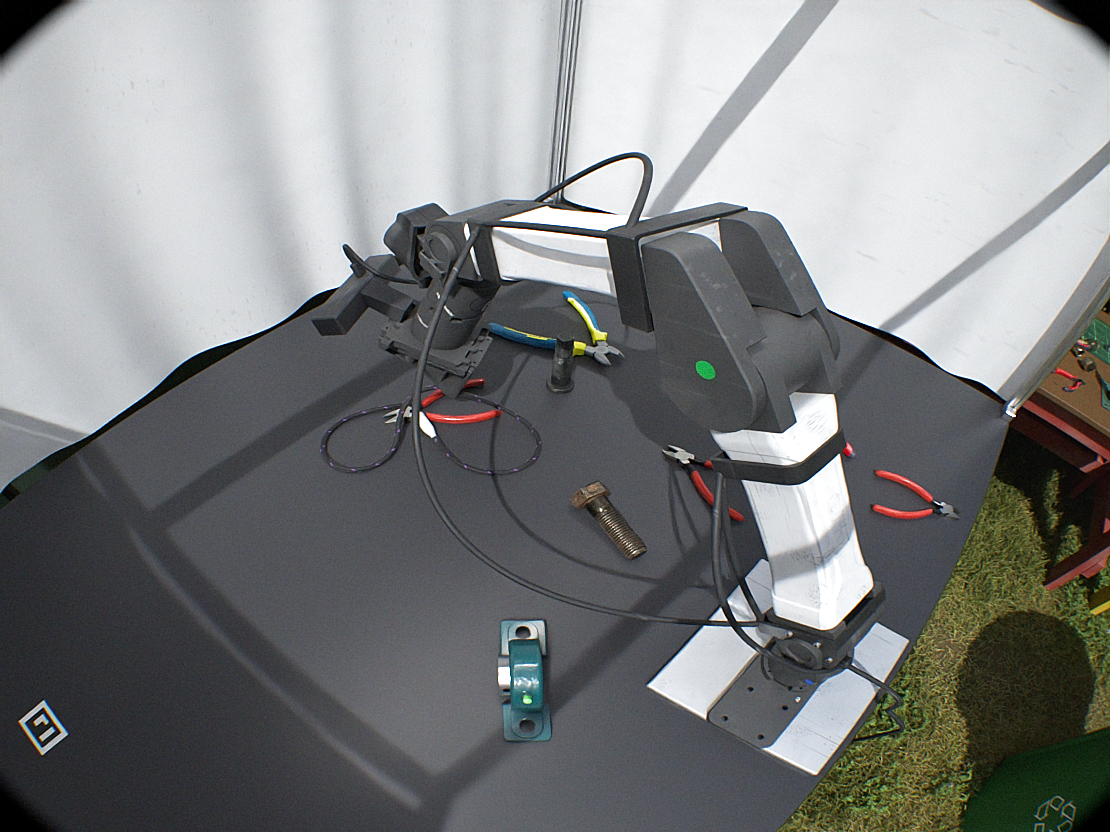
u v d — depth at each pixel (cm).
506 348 81.2
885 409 78.0
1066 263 61.6
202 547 57.6
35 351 53.3
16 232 43.0
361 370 77.0
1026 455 188.7
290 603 54.5
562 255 38.3
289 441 68.4
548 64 85.8
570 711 49.3
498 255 42.8
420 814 41.0
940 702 125.2
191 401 71.7
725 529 40.5
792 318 33.3
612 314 87.6
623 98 88.6
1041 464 185.6
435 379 66.5
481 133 88.2
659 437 72.2
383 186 83.2
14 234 43.0
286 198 71.7
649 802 43.0
